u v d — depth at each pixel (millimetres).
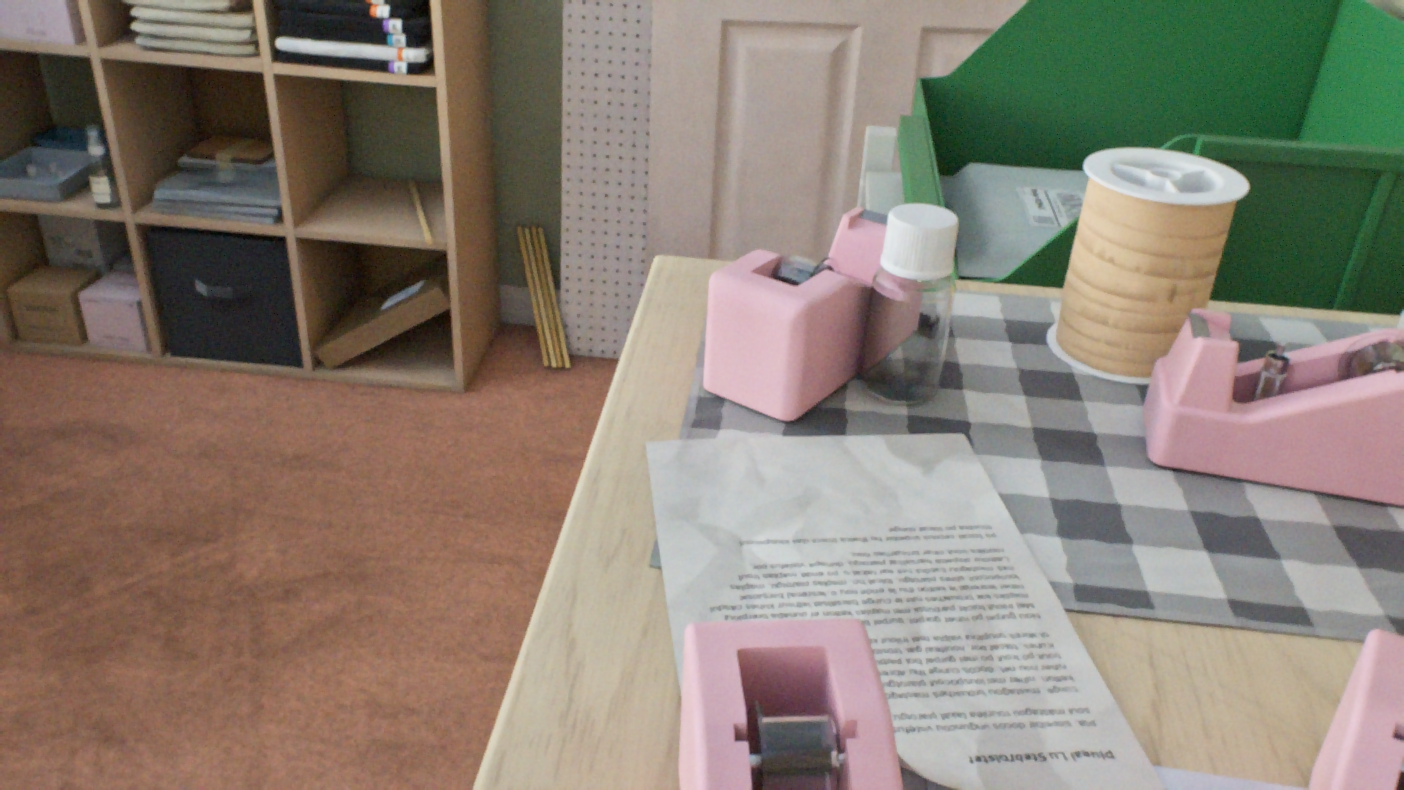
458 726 1622
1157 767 395
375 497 2061
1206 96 1237
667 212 2224
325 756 1568
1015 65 1239
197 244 2283
